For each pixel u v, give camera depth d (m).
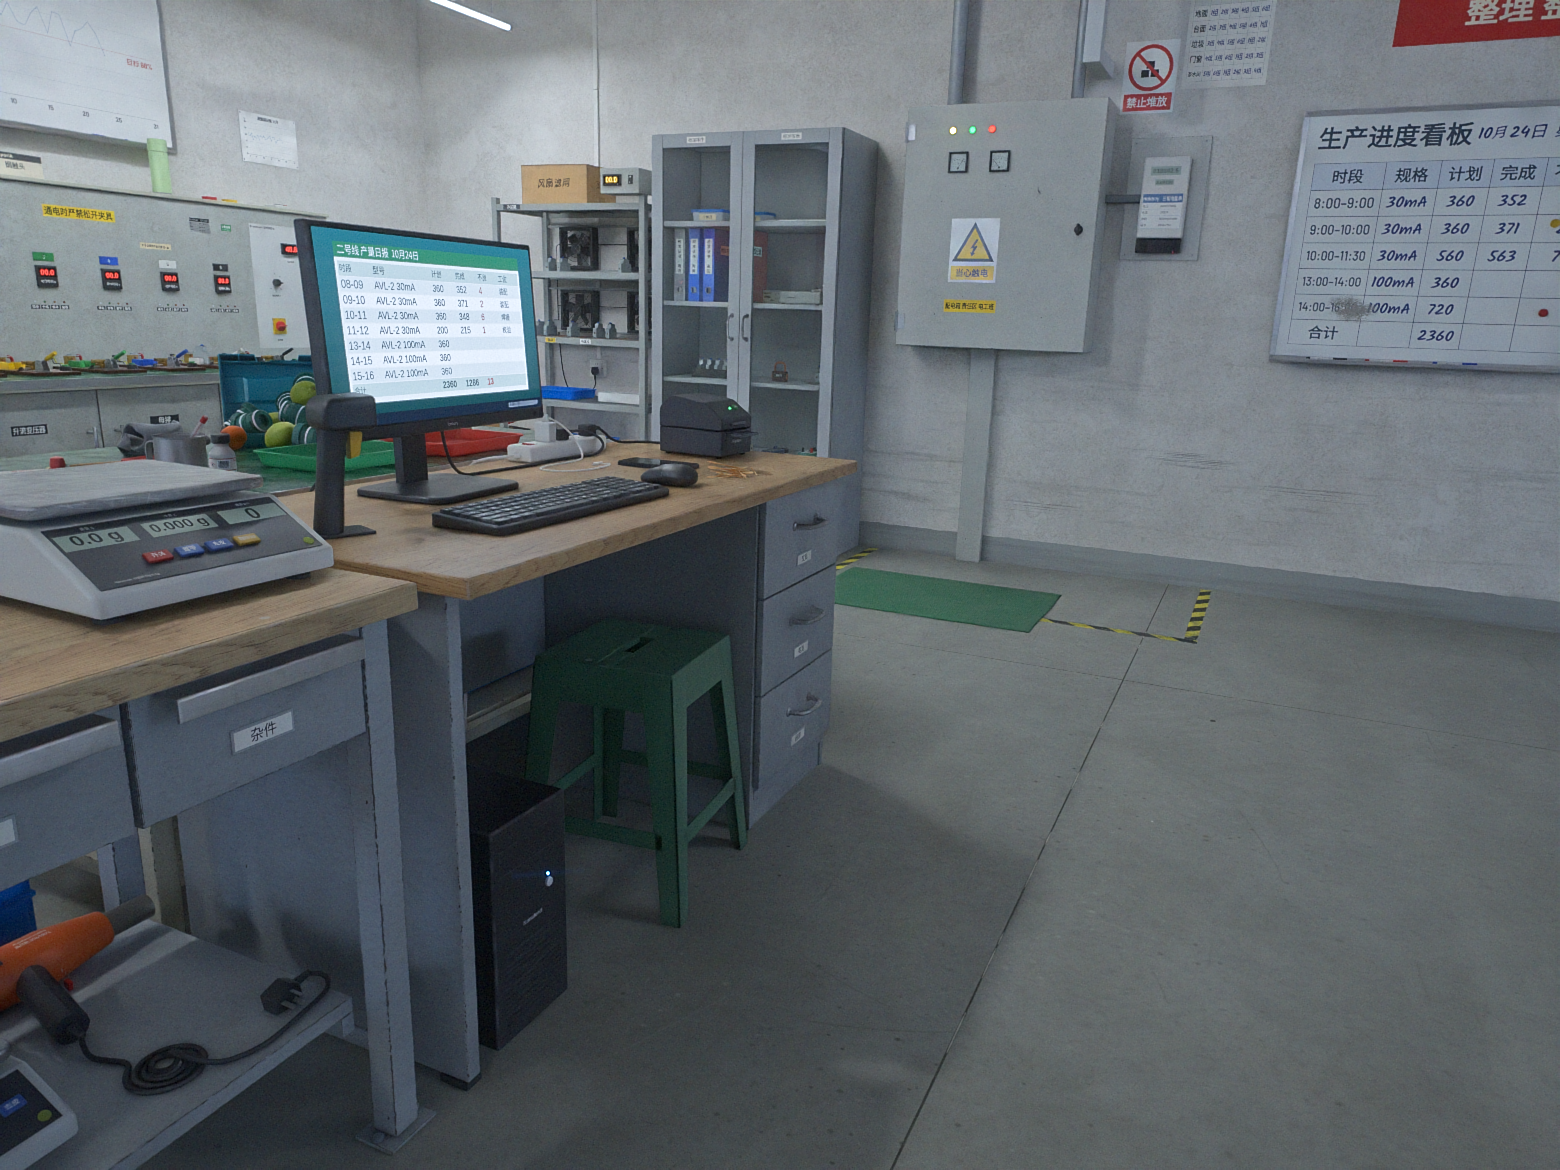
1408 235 3.897
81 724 0.921
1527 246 3.759
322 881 1.525
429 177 5.679
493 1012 1.536
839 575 4.467
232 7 4.576
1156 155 4.187
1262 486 4.294
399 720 1.389
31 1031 1.288
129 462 1.338
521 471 2.091
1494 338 3.856
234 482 1.239
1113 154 4.262
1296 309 4.097
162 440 1.762
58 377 3.512
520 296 1.956
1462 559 4.058
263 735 1.114
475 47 5.389
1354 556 4.209
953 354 4.703
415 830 1.421
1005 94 4.383
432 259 1.734
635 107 5.090
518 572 1.353
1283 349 4.145
